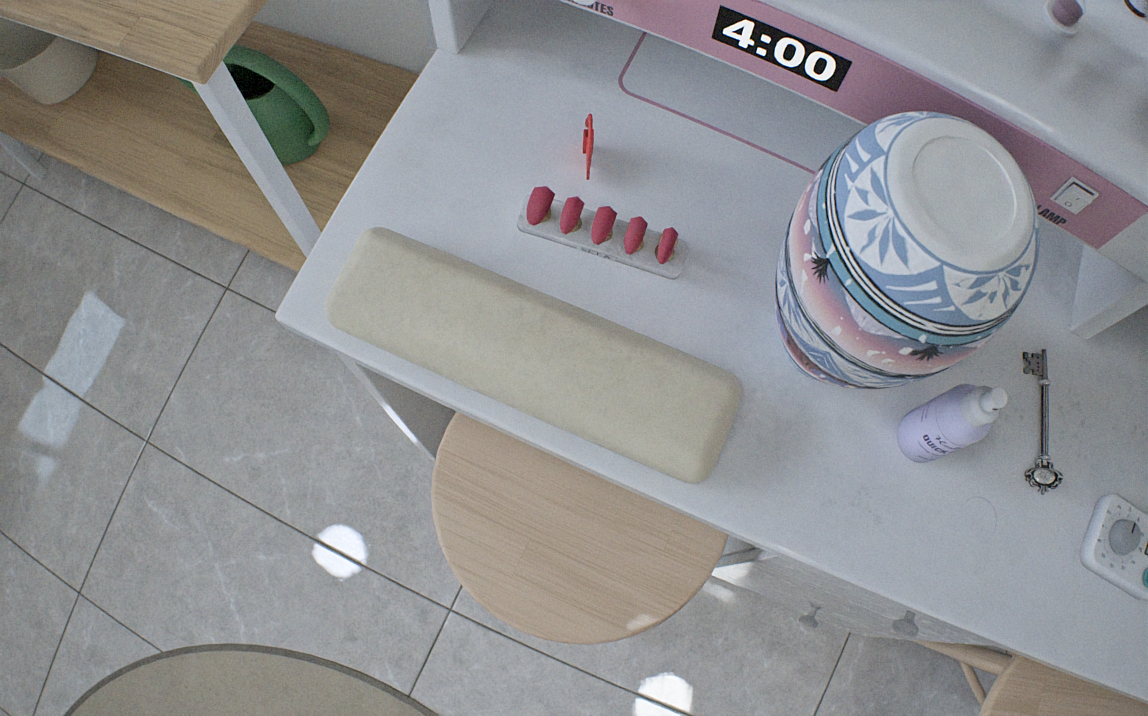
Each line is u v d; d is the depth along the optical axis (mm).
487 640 1249
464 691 1226
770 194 642
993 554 566
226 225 1151
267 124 1072
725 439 565
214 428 1331
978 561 565
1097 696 799
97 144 1191
